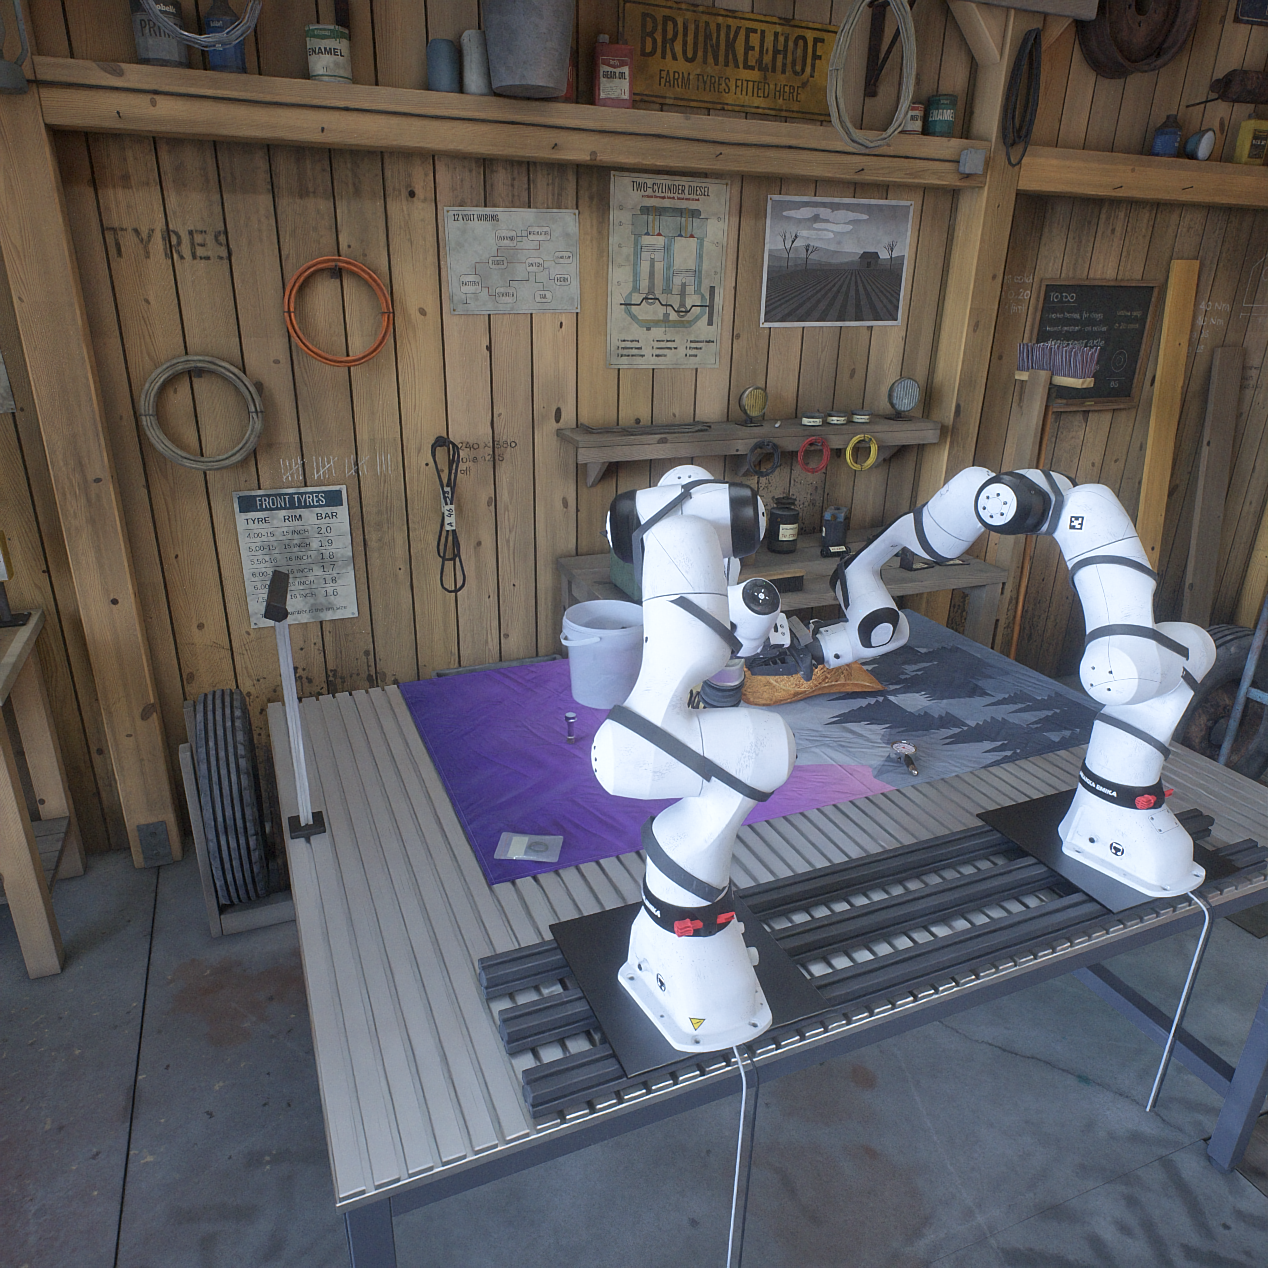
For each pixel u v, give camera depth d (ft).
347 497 9.442
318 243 8.530
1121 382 12.879
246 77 7.515
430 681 7.292
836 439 10.569
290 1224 6.034
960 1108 6.984
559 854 5.170
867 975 4.143
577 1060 3.665
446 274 9.048
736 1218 6.135
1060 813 5.399
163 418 8.555
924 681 7.487
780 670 6.174
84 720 9.241
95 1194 6.200
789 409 11.043
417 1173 3.360
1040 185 10.743
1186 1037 6.731
